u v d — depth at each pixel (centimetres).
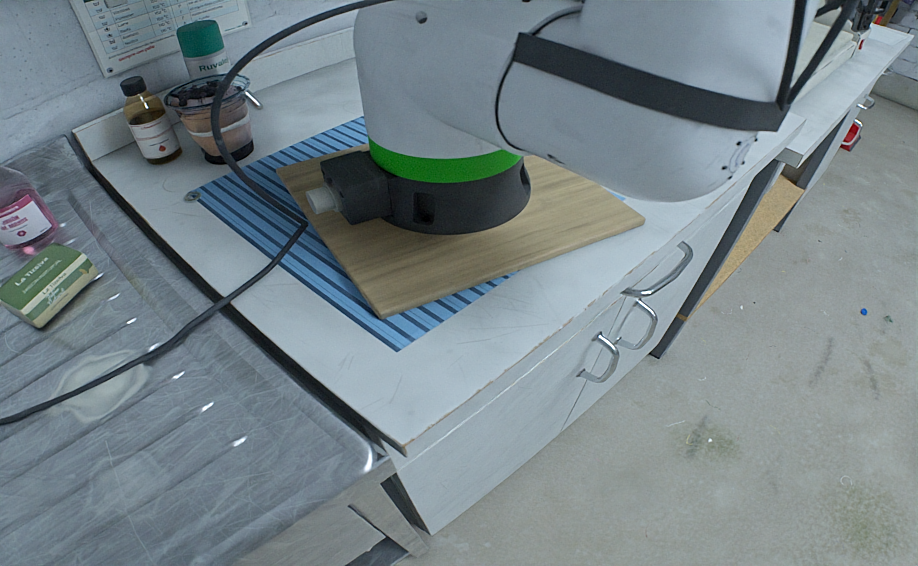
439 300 46.0
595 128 29.0
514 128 33.4
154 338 43.5
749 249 140.4
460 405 38.9
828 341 144.5
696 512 109.8
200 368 41.4
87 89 57.6
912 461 114.2
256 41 70.8
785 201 156.4
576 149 30.9
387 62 36.5
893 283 161.4
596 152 30.1
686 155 28.0
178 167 61.1
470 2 32.4
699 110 25.8
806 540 102.0
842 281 162.2
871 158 220.1
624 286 50.0
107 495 32.7
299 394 39.1
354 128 66.3
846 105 92.8
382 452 36.1
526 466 120.3
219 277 47.9
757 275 164.3
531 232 50.4
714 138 27.3
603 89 27.3
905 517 103.7
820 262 168.7
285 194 56.6
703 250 92.2
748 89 25.2
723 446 122.2
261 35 70.7
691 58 24.2
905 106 268.4
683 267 62.2
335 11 29.7
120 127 63.2
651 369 139.6
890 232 181.0
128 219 54.1
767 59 24.0
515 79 30.9
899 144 232.5
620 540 105.9
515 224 51.2
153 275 48.1
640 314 86.8
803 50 91.5
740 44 23.2
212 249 50.6
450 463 64.6
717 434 124.7
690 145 27.5
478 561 103.2
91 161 63.1
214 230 52.6
